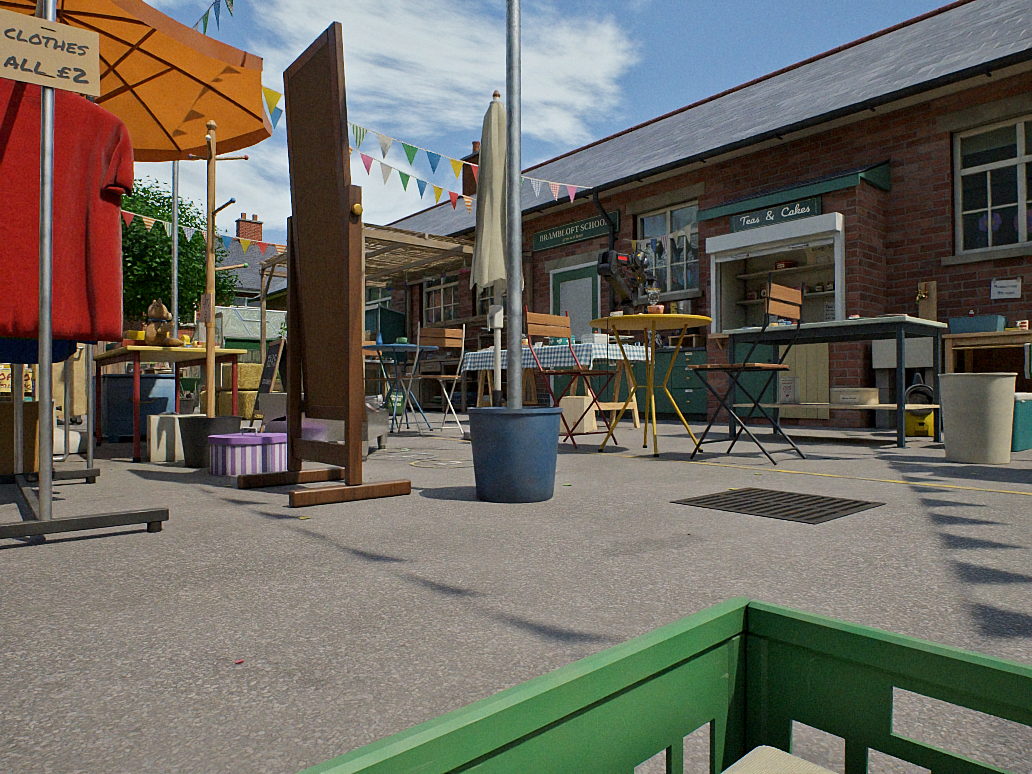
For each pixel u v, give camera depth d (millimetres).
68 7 3606
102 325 1863
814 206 6024
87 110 1846
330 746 626
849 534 1537
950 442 3049
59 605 1037
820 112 6378
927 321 3969
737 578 1185
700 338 7305
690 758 603
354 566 1278
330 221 2158
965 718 669
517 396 2089
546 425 2003
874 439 4458
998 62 5120
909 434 4685
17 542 1473
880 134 6193
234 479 2548
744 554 1358
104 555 1359
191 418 2909
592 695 333
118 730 652
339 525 1670
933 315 5825
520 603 1052
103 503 1996
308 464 3070
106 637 903
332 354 2214
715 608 419
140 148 4807
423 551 1397
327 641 892
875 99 5832
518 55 2100
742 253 6545
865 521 1687
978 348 5051
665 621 966
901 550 1379
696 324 3632
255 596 1089
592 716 339
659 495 2130
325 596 1090
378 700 721
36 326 1770
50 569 1249
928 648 354
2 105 1717
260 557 1347
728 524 1663
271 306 18510
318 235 2236
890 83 6150
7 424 2573
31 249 1758
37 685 751
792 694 413
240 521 1721
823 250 6404
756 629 427
